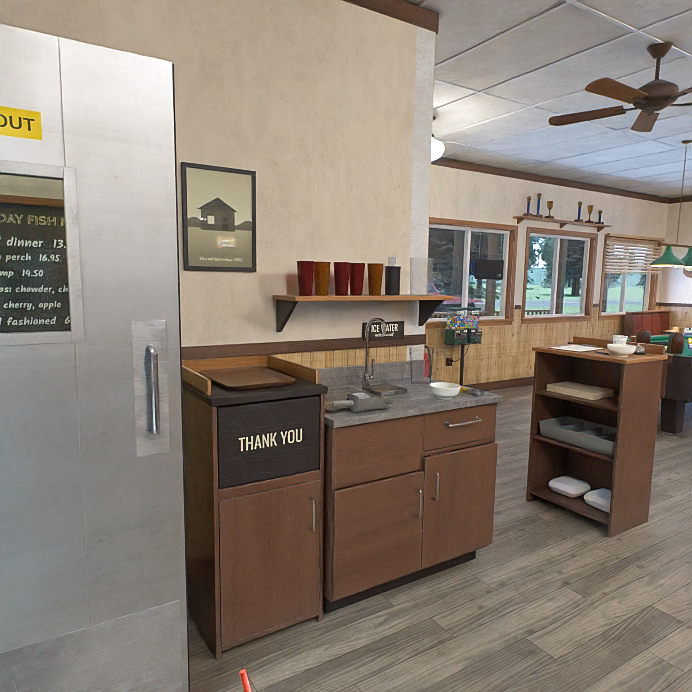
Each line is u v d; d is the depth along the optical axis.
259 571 2.098
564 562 2.803
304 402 2.119
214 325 2.456
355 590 2.293
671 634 2.241
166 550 1.687
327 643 2.152
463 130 5.144
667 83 3.180
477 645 2.154
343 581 2.252
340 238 2.757
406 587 2.552
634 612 2.387
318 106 2.602
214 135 2.352
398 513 2.372
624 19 2.942
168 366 1.620
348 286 2.819
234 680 1.947
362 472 2.264
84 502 1.541
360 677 1.971
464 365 6.905
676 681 1.977
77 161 1.427
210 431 1.945
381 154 2.829
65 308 2.111
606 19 2.932
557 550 2.927
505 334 7.250
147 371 1.588
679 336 5.257
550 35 3.144
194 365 2.396
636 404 3.058
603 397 3.267
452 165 6.366
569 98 4.211
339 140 2.685
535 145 5.668
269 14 2.418
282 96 2.498
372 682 1.947
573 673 2.008
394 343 3.012
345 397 2.492
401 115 2.867
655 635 2.233
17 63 1.333
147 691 1.709
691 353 5.353
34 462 1.460
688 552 2.929
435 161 6.221
